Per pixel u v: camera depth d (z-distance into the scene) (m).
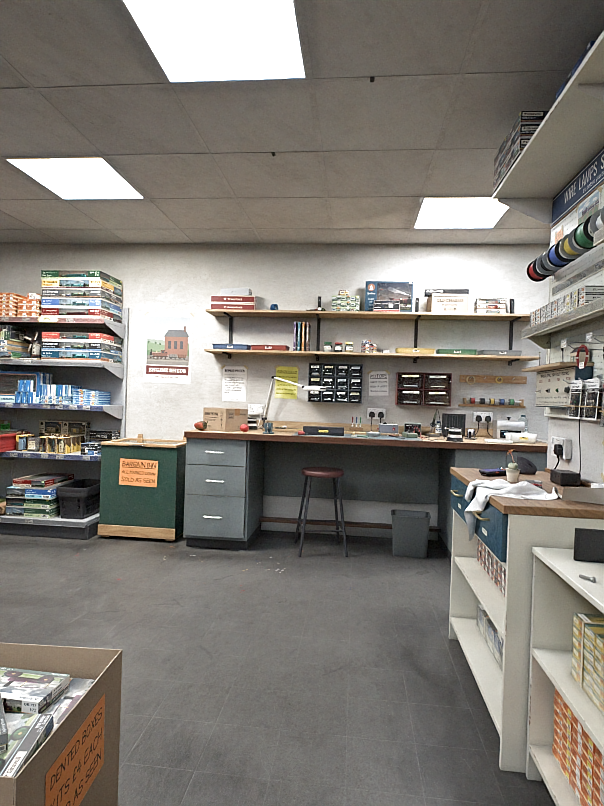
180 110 2.301
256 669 2.089
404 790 1.467
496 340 4.073
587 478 1.978
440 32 1.767
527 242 4.012
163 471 3.821
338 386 4.035
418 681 2.040
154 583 2.997
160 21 1.758
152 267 4.366
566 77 1.987
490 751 1.643
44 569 3.171
